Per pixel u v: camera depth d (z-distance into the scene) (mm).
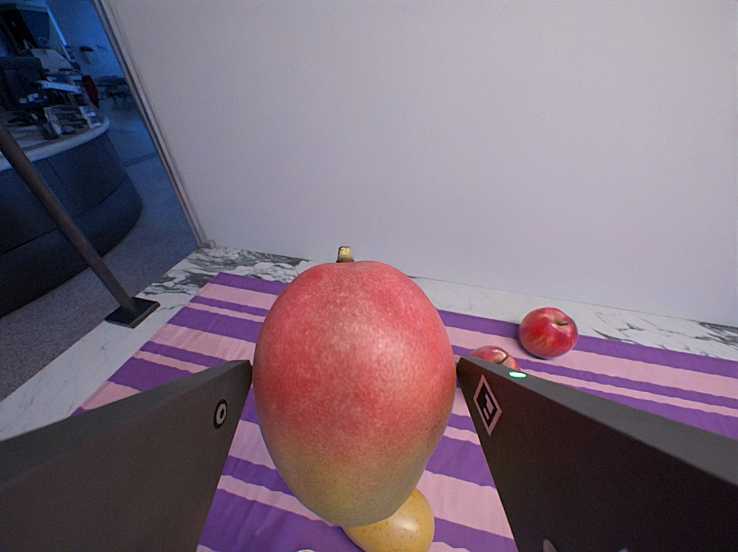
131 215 2301
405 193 470
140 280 1751
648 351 437
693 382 393
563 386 68
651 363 419
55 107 1830
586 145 368
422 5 319
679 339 458
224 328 458
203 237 642
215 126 472
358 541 231
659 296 479
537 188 416
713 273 432
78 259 1779
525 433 67
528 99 352
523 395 68
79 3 8529
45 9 9793
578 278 495
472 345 441
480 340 449
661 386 388
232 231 619
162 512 55
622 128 347
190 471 65
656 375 402
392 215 502
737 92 301
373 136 424
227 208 580
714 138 331
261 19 362
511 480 72
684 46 290
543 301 527
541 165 396
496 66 338
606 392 380
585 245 454
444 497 284
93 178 1895
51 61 2206
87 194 1831
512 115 366
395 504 103
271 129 453
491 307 512
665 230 410
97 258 399
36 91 1964
